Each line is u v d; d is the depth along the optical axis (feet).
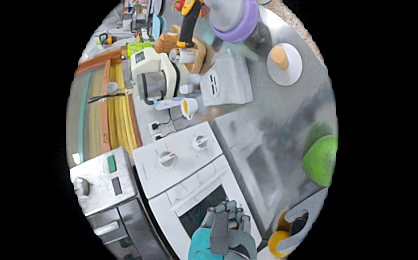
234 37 0.334
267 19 0.362
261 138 0.680
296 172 0.475
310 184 0.381
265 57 0.486
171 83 1.477
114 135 2.148
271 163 0.643
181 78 1.430
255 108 0.664
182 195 0.697
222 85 0.643
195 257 0.196
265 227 0.762
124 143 2.224
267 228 0.739
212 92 0.823
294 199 0.490
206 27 0.767
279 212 0.611
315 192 0.342
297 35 0.269
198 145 0.842
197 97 1.224
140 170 0.638
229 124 0.919
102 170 0.480
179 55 0.837
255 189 0.820
